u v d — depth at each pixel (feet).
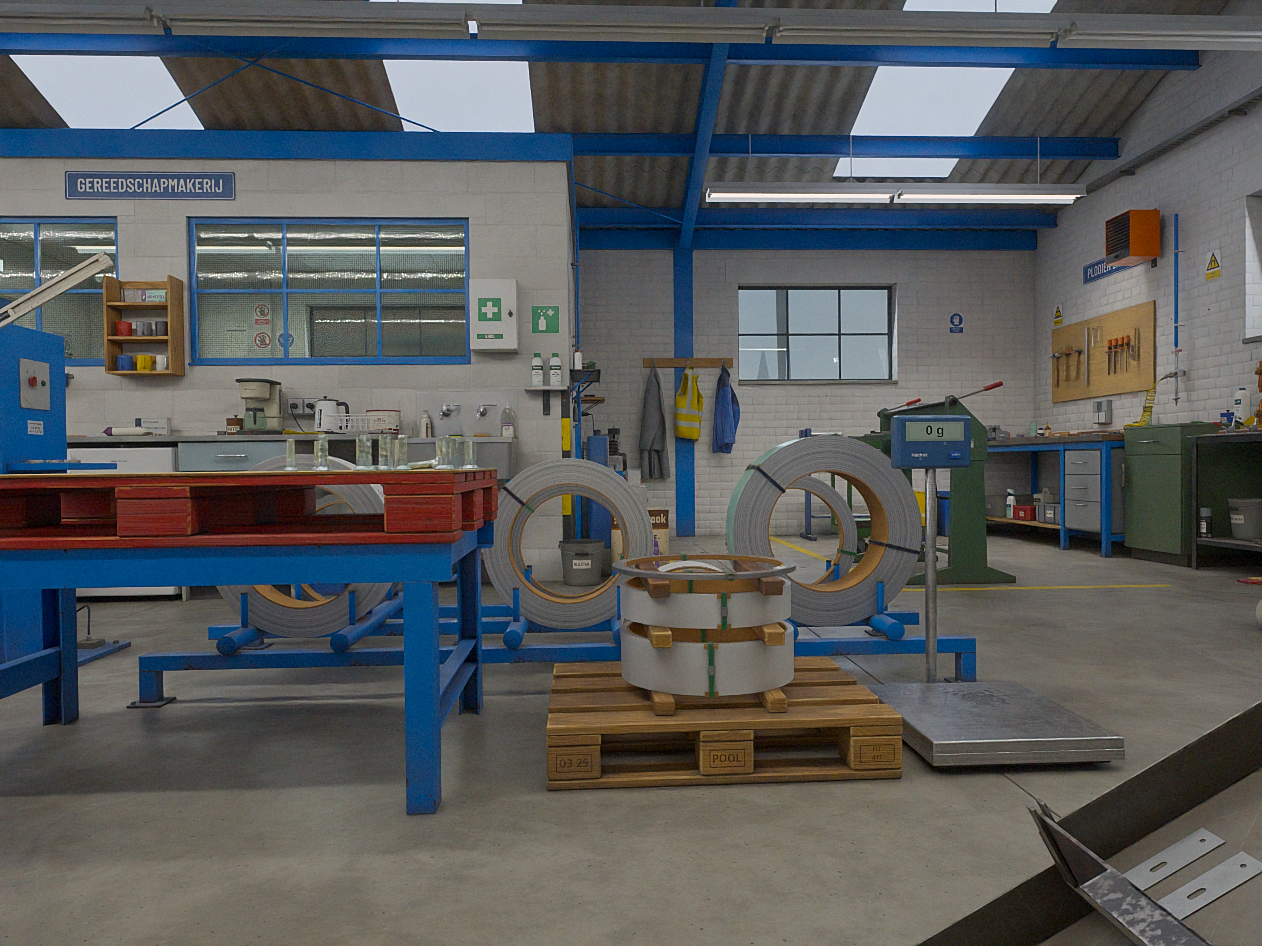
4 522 6.654
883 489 9.469
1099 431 24.717
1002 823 5.581
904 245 27.937
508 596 9.563
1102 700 8.406
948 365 28.332
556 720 6.351
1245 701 8.317
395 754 7.054
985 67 20.516
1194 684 8.964
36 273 17.084
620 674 7.818
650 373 27.499
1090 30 14.994
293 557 5.753
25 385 10.410
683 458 27.904
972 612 13.373
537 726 7.769
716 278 27.873
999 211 26.893
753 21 14.509
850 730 6.357
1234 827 2.612
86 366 17.056
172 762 6.920
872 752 6.361
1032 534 27.338
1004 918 2.766
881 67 21.674
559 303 17.519
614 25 14.866
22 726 7.942
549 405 17.508
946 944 2.757
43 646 7.942
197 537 5.690
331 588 15.902
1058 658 10.207
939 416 8.164
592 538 18.217
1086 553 21.617
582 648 8.806
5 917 4.542
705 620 6.562
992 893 4.680
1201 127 20.113
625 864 5.067
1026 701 7.462
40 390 10.693
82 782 6.498
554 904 4.614
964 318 28.326
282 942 4.273
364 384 17.345
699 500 27.972
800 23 14.535
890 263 28.159
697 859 5.121
